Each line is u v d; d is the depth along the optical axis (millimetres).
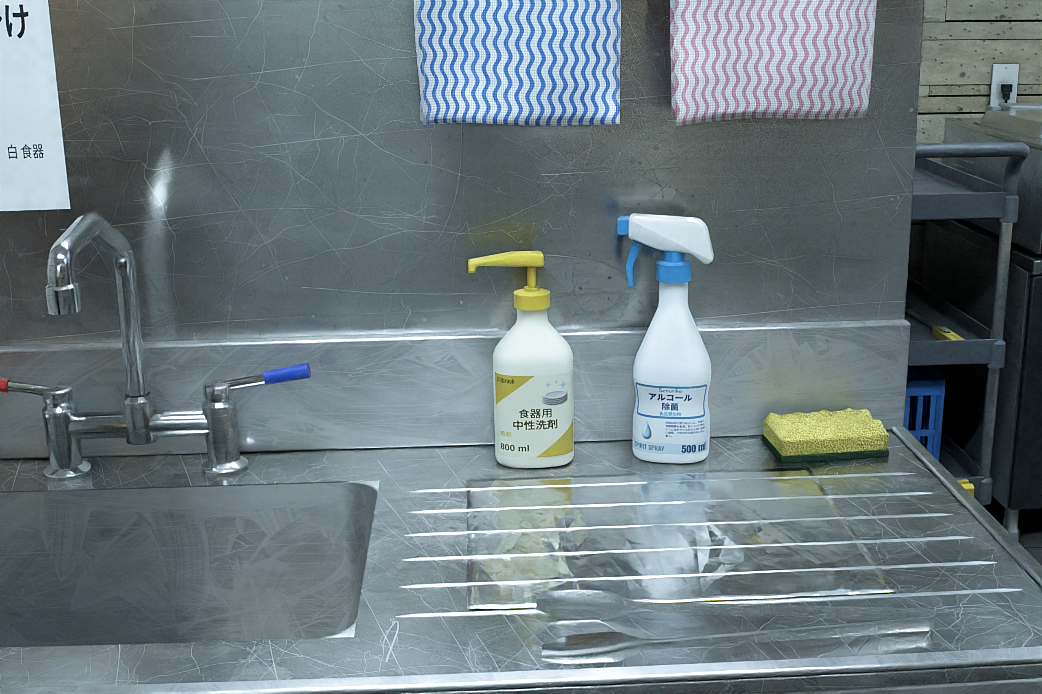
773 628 936
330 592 1263
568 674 868
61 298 1010
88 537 1236
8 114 1223
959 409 3118
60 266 1009
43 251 1263
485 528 1118
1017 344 2768
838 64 1149
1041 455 2801
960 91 3233
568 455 1260
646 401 1250
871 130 1269
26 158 1236
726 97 1161
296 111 1237
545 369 1225
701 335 1301
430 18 1128
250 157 1247
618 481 1219
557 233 1283
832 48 1143
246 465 1267
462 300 1298
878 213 1293
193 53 1216
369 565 1052
